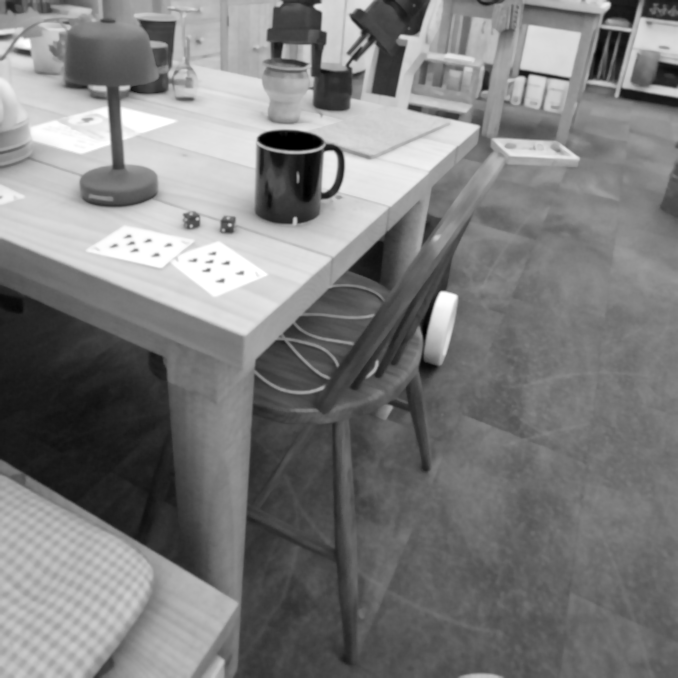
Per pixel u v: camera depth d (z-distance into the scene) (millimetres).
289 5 1028
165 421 1321
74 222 639
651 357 1727
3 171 743
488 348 1688
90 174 704
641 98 5250
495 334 1755
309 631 950
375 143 978
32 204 668
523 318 1849
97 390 1387
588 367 1654
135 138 905
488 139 3647
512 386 1547
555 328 1816
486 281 2038
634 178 3233
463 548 1110
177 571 590
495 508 1198
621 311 1946
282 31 1045
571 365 1654
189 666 515
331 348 945
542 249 2311
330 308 1048
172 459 974
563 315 1888
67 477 1165
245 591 997
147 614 550
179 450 672
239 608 831
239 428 678
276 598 992
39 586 538
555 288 2041
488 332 1761
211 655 538
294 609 979
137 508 1118
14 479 666
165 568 591
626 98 5294
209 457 652
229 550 744
